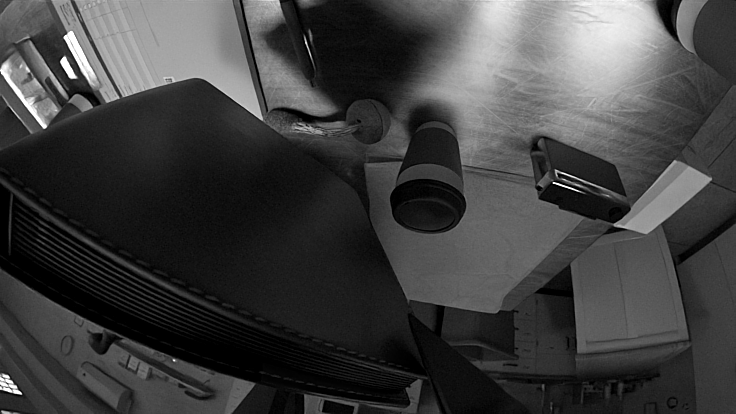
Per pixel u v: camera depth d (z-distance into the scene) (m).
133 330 0.069
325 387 0.107
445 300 0.639
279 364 0.098
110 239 0.054
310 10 0.208
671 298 1.039
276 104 0.304
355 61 0.246
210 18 0.215
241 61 0.256
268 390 0.099
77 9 0.187
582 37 0.175
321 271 0.124
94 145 0.067
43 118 0.355
